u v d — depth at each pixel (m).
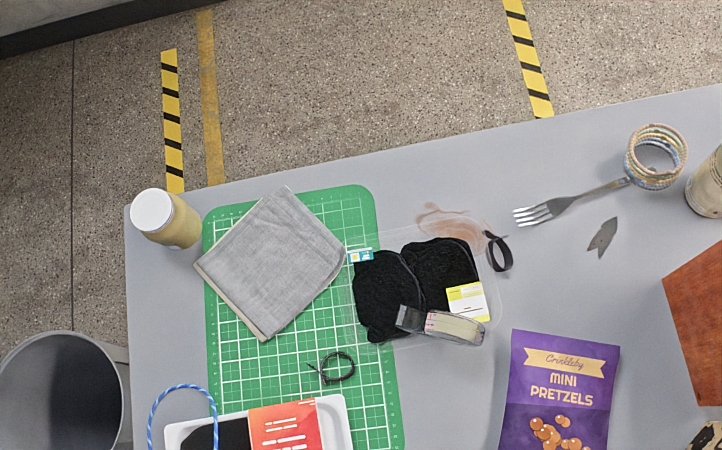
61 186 1.745
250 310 0.764
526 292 0.742
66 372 1.218
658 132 0.738
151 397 0.770
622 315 0.718
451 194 0.791
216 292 0.790
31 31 1.818
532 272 0.748
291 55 1.758
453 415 0.713
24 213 1.737
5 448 1.046
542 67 1.635
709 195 0.681
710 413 0.673
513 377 0.691
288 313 0.762
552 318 0.729
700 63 1.575
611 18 1.649
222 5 1.847
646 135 0.747
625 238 0.743
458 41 1.694
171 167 1.706
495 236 0.745
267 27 1.799
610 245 0.744
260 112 1.718
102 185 1.725
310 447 0.700
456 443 0.704
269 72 1.752
